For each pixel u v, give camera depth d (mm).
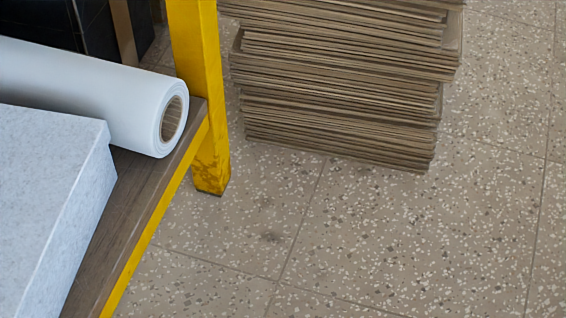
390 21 609
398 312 673
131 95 549
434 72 661
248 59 699
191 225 742
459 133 817
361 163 791
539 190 762
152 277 703
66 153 508
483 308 672
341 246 723
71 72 566
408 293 686
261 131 799
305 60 689
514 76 879
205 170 730
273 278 701
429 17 594
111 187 570
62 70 568
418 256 713
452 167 786
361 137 760
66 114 533
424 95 685
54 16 718
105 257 533
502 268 700
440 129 822
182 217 749
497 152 798
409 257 713
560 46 917
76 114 564
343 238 729
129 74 563
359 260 712
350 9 614
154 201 575
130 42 850
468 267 703
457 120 830
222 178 744
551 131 818
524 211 745
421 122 721
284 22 647
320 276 701
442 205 753
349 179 777
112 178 569
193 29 576
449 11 665
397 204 755
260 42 682
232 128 827
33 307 448
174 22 577
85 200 520
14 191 486
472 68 888
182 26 577
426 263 708
